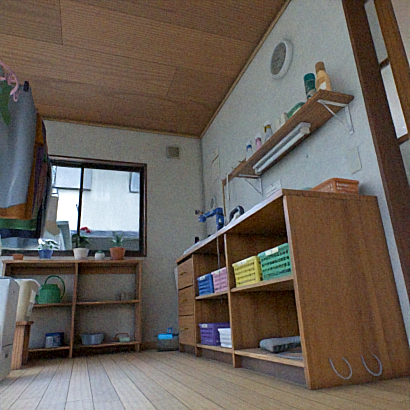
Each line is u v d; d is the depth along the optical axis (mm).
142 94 3359
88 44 2721
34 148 1981
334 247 1419
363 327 1346
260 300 1952
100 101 3430
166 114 3709
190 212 3851
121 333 3096
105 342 3132
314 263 1363
